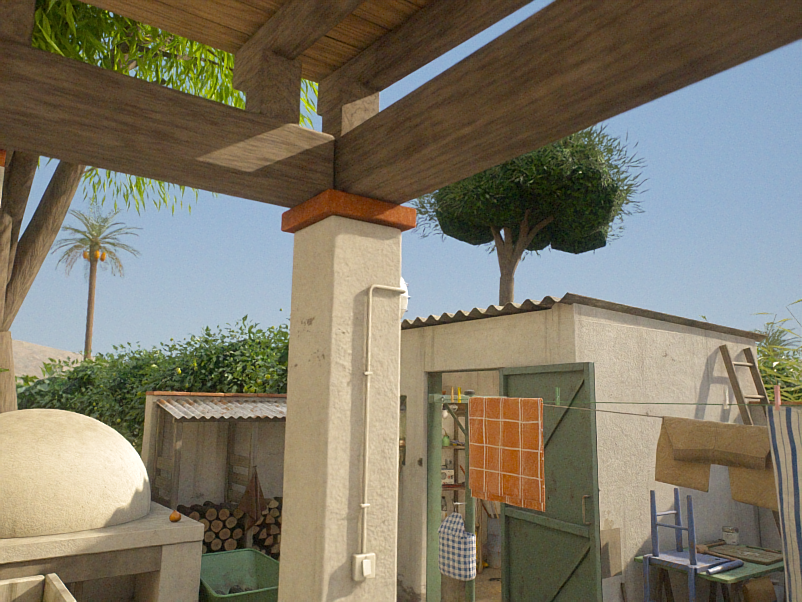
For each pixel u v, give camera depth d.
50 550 3.625
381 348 1.824
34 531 3.709
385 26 1.874
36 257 5.765
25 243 5.723
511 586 4.396
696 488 2.482
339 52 2.039
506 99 1.288
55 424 4.145
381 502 1.765
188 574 4.058
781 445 1.882
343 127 1.913
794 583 1.817
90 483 3.969
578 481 3.892
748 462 2.315
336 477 1.693
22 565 3.558
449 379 7.334
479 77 1.363
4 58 1.375
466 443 3.219
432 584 5.252
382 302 1.845
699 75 1.140
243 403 5.716
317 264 1.822
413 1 1.744
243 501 5.181
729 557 4.170
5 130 1.422
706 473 2.451
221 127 1.643
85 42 4.137
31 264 5.749
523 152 1.491
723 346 5.206
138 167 1.628
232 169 1.650
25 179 5.187
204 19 1.888
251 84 1.836
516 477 2.684
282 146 1.740
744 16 0.970
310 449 1.742
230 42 2.012
